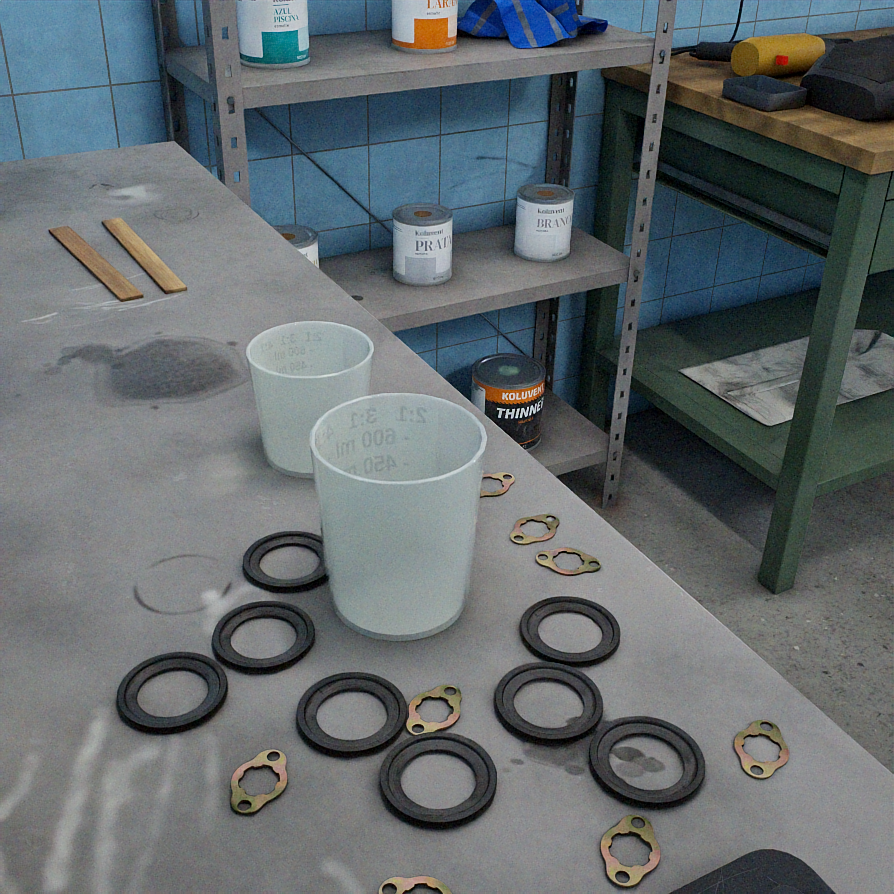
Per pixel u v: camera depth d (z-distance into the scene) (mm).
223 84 1530
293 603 669
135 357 942
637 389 2345
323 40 1828
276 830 525
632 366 2183
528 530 738
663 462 2508
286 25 1623
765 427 2174
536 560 708
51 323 998
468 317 2311
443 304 1899
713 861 515
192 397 886
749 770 560
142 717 582
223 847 517
